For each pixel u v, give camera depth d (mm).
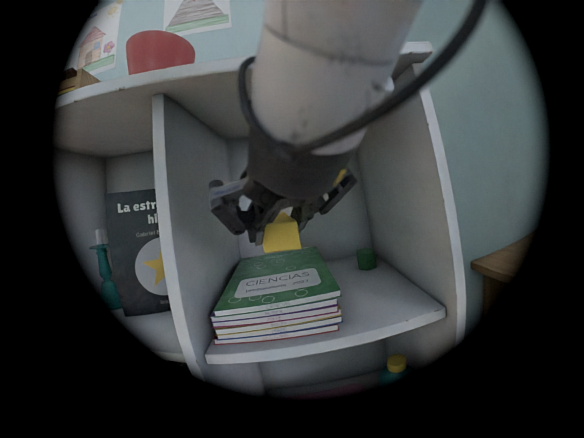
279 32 86
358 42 78
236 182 168
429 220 282
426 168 278
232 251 441
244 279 343
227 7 622
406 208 341
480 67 644
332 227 522
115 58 578
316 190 138
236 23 615
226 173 487
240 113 370
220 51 599
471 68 640
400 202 359
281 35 86
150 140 437
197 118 360
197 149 339
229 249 423
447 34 655
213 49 599
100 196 474
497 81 641
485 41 664
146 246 347
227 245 415
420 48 252
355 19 73
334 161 122
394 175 369
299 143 110
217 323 252
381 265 430
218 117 372
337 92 91
